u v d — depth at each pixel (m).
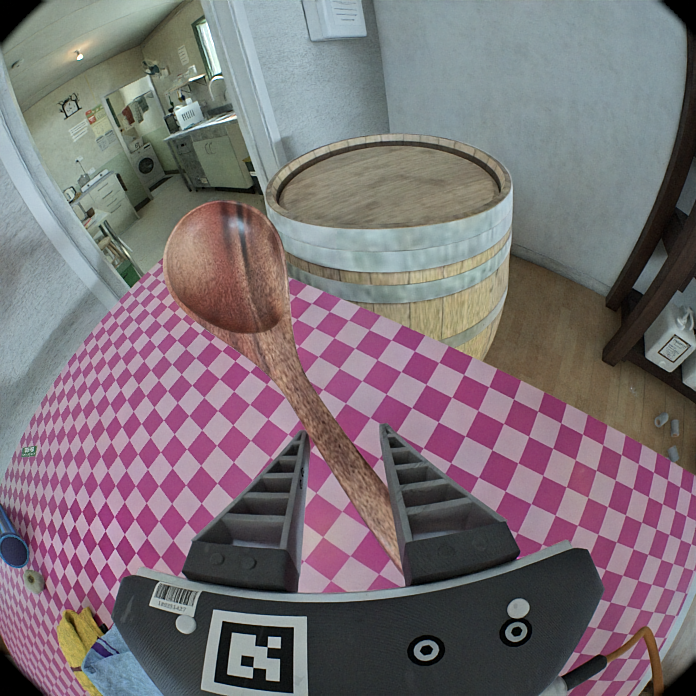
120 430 0.334
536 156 1.123
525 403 0.284
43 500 0.266
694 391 0.787
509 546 0.062
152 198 3.647
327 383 0.335
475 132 1.229
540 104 0.882
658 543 0.146
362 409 0.311
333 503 0.259
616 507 0.193
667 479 0.183
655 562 0.134
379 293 0.530
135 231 3.019
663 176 0.665
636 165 0.752
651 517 0.168
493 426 0.277
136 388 0.372
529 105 0.923
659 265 0.988
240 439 0.309
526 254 1.624
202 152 2.507
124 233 3.118
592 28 0.360
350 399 0.320
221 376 0.362
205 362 0.379
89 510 0.262
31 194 0.344
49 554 0.208
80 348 0.459
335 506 0.257
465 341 0.652
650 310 0.811
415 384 0.319
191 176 3.016
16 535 0.187
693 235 0.472
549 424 0.265
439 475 0.098
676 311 0.795
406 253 0.464
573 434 0.252
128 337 0.442
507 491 0.238
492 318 0.667
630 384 1.081
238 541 0.086
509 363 1.288
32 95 0.861
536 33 0.571
